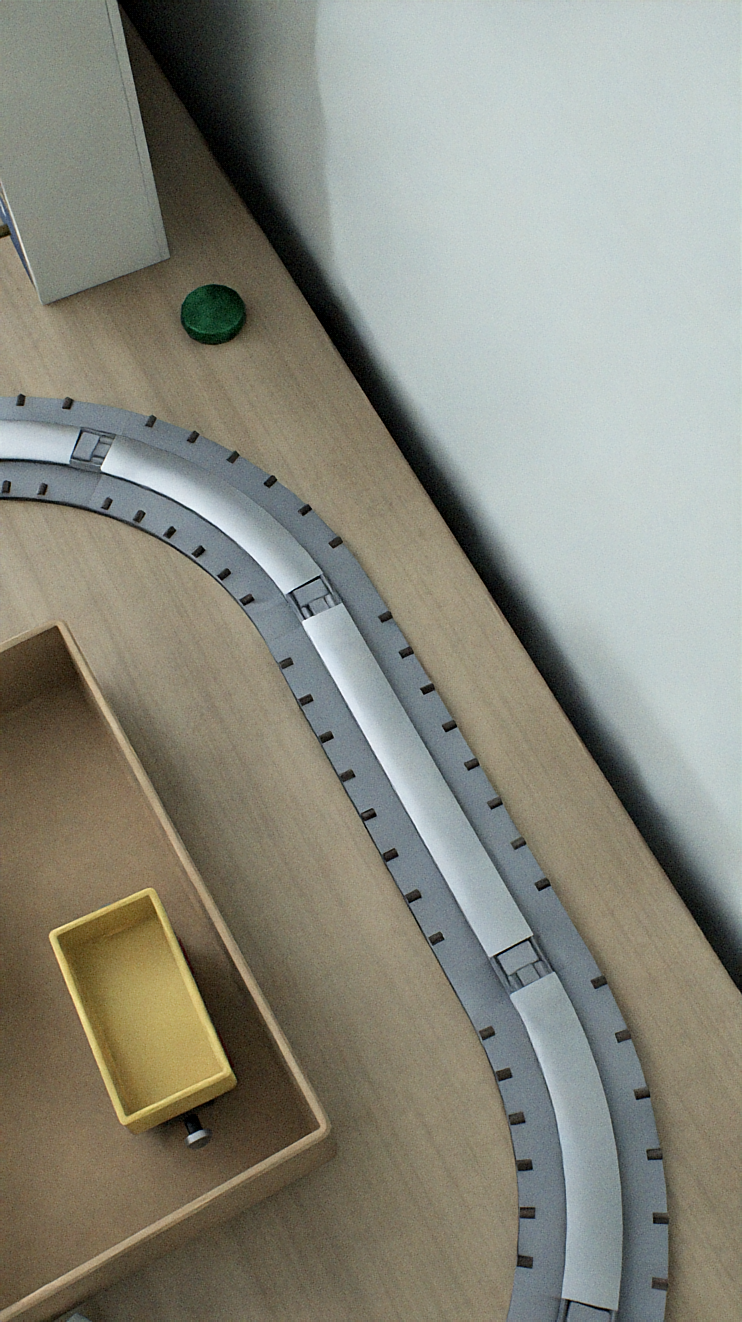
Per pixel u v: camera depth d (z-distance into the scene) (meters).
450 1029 0.483
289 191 0.626
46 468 0.574
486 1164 0.465
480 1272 0.451
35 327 0.610
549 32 0.359
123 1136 0.468
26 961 0.493
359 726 0.523
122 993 0.461
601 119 0.354
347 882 0.505
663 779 0.514
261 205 0.678
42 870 0.507
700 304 0.349
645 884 0.502
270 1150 0.465
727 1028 0.481
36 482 0.572
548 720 0.529
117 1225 0.457
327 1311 0.448
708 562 0.406
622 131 0.348
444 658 0.541
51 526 0.569
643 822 0.555
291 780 0.522
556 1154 0.461
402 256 0.529
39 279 0.601
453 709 0.532
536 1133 0.464
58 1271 0.452
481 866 0.497
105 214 0.588
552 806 0.515
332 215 0.585
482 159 0.428
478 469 0.554
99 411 0.585
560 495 0.487
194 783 0.522
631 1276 0.445
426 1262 0.453
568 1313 0.438
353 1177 0.464
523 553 0.548
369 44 0.470
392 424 0.635
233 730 0.530
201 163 0.646
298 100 0.561
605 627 0.502
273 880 0.506
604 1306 0.438
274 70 0.573
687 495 0.400
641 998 0.486
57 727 0.529
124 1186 0.462
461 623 0.547
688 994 0.486
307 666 0.535
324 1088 0.476
